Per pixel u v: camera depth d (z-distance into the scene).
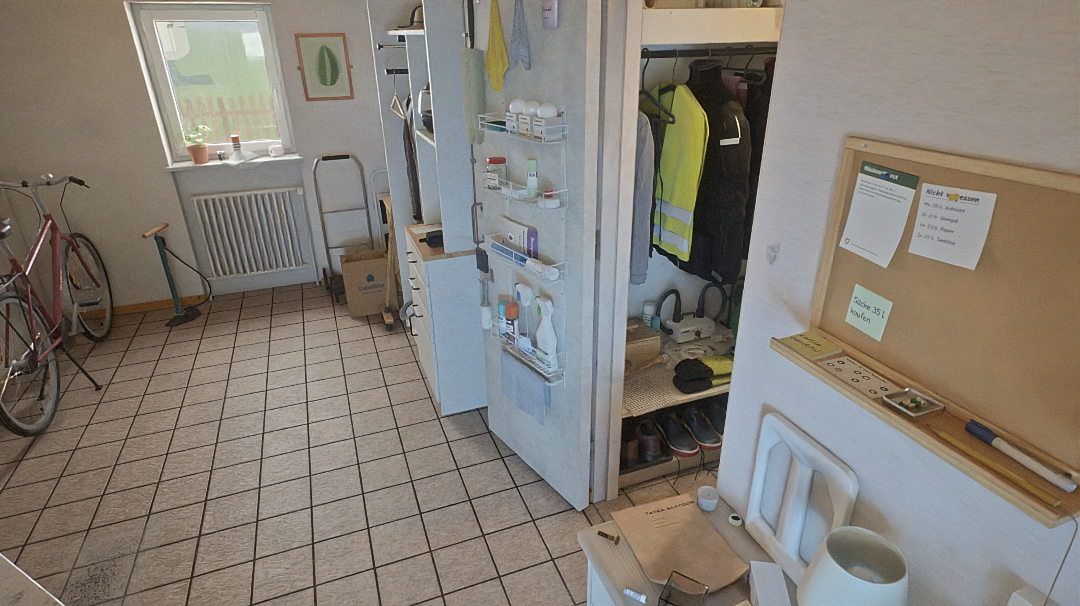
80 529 2.354
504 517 2.373
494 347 2.622
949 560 0.952
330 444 2.812
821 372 0.999
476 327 2.884
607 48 1.724
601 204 1.915
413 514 2.396
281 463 2.693
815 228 1.097
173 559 2.211
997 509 0.866
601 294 2.050
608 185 1.897
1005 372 0.814
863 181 0.973
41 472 2.666
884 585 0.921
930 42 0.847
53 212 3.810
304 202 4.421
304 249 4.551
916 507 0.993
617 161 1.876
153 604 2.038
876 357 1.006
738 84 2.107
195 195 4.147
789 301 1.190
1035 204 0.747
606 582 1.297
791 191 1.138
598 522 2.342
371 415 3.020
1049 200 0.733
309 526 2.346
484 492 2.504
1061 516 0.706
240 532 2.324
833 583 0.962
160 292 4.213
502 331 2.383
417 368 3.437
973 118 0.809
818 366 1.006
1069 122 0.710
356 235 4.553
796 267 1.157
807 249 1.123
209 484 2.577
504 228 2.249
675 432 2.597
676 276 2.846
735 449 1.443
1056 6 0.704
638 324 2.767
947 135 0.845
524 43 1.818
